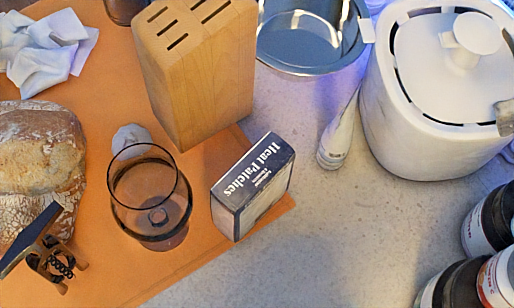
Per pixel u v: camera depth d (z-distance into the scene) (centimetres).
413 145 61.1
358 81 75.7
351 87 75.3
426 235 67.4
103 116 72.3
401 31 62.9
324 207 68.5
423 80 60.0
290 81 75.3
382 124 63.9
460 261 58.2
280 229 67.2
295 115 73.3
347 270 65.5
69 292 63.2
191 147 70.2
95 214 67.0
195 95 60.2
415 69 60.6
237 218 57.5
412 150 62.1
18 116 61.9
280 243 66.5
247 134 72.0
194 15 53.6
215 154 70.7
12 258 47.8
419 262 66.1
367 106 68.2
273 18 75.7
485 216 60.5
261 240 66.6
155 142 71.1
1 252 60.6
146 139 67.5
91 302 62.8
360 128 72.9
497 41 55.4
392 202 69.0
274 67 65.5
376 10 91.3
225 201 56.2
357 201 68.9
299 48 73.9
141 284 63.9
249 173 57.4
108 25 78.1
